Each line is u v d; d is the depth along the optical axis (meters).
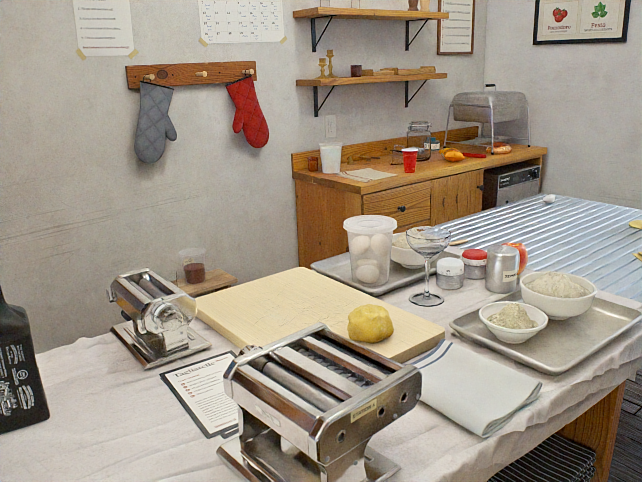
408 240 1.150
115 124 2.192
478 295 1.219
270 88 2.594
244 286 1.249
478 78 3.516
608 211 2.457
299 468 0.693
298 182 2.776
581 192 3.197
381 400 0.642
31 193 2.058
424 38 3.138
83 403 0.871
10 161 1.988
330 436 0.593
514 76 3.374
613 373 0.967
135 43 2.166
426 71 3.011
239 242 2.685
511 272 1.205
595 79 2.986
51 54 1.990
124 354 1.019
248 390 0.677
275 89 2.612
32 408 0.810
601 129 3.022
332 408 0.608
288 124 2.703
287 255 2.887
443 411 0.798
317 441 0.582
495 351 0.978
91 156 2.163
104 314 2.345
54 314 2.214
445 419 0.803
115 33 2.109
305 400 0.673
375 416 0.641
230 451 0.728
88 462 0.737
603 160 3.052
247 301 1.170
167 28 2.230
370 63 2.934
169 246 2.461
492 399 0.825
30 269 2.117
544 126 3.291
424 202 2.665
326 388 0.662
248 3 2.421
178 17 2.247
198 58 2.342
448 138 3.433
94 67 2.093
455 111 3.211
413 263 1.340
